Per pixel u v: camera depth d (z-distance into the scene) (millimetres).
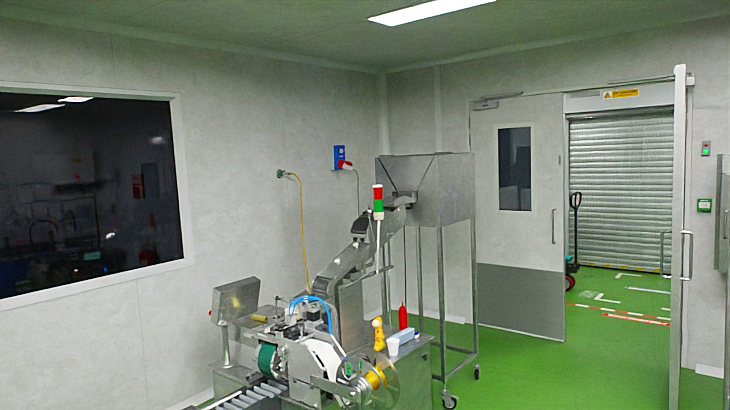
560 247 4324
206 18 3051
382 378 2114
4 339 2713
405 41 3979
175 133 3490
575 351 4213
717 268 3623
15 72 2715
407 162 3332
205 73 3638
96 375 3099
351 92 4953
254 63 3988
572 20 3566
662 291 5719
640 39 3762
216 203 3746
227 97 3795
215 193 3736
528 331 4601
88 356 3057
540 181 4367
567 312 5172
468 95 4706
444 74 4841
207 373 3732
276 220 4223
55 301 2903
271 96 4138
